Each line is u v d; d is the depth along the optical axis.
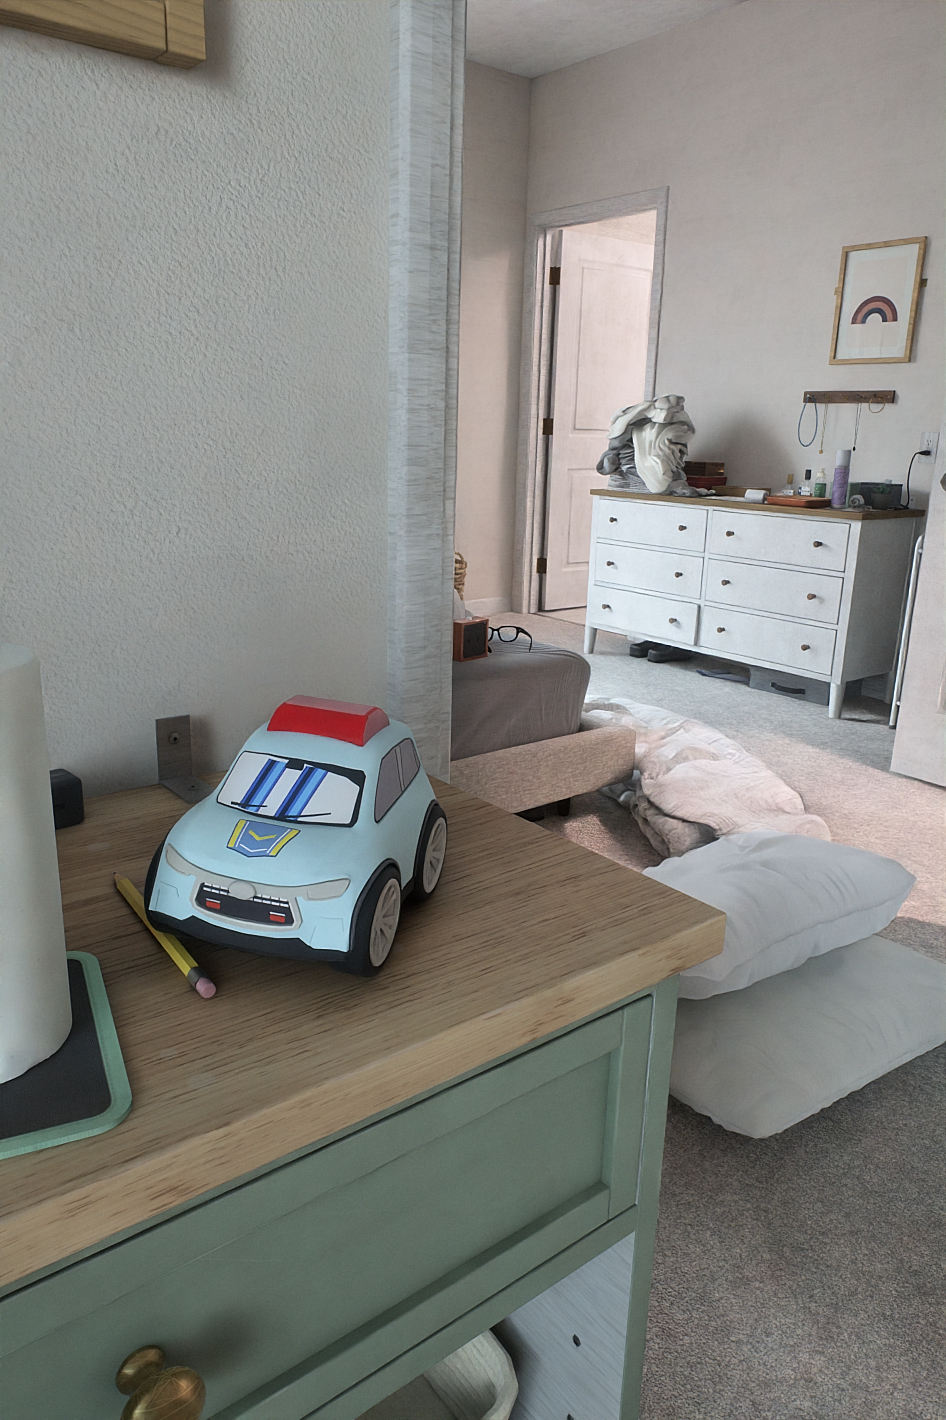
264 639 0.734
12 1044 0.370
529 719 2.616
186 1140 0.349
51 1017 0.384
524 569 5.773
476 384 5.392
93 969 0.450
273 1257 0.415
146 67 0.599
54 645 0.643
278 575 0.730
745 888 1.621
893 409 3.948
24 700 0.353
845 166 3.952
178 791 0.668
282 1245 0.417
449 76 0.707
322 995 0.439
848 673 3.842
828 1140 1.553
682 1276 1.296
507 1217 0.507
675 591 4.361
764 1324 1.230
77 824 0.615
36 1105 0.360
